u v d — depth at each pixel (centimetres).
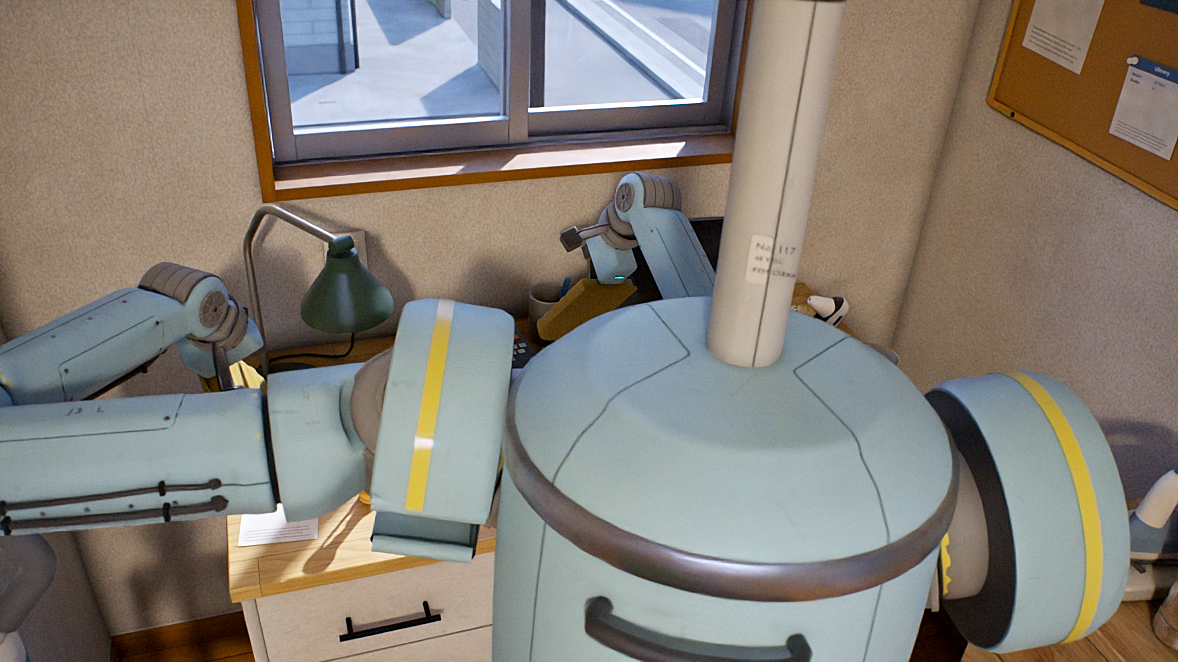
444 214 163.8
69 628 160.5
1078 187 160.6
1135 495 157.8
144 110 137.8
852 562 53.3
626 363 62.1
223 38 136.1
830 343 66.9
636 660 56.9
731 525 52.8
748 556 52.5
